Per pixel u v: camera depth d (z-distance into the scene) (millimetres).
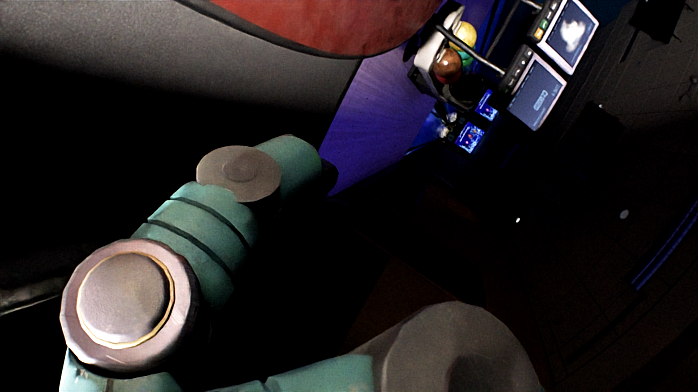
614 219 2162
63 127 391
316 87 1325
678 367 857
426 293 2143
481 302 2546
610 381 1175
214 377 654
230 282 66
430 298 2104
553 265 2890
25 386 174
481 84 2527
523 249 3957
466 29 1363
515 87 898
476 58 919
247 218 76
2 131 255
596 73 4168
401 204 3738
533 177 5271
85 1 289
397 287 2038
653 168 1814
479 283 2911
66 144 416
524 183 5632
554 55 818
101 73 416
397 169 5436
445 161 11283
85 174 502
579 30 750
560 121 5566
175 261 52
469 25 1366
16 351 161
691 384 688
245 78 866
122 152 586
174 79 616
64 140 407
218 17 188
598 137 2540
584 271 2247
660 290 1199
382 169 4831
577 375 1506
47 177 398
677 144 1536
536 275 3141
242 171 84
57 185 432
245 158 89
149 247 51
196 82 692
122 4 363
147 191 706
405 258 2720
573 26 748
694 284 921
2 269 172
